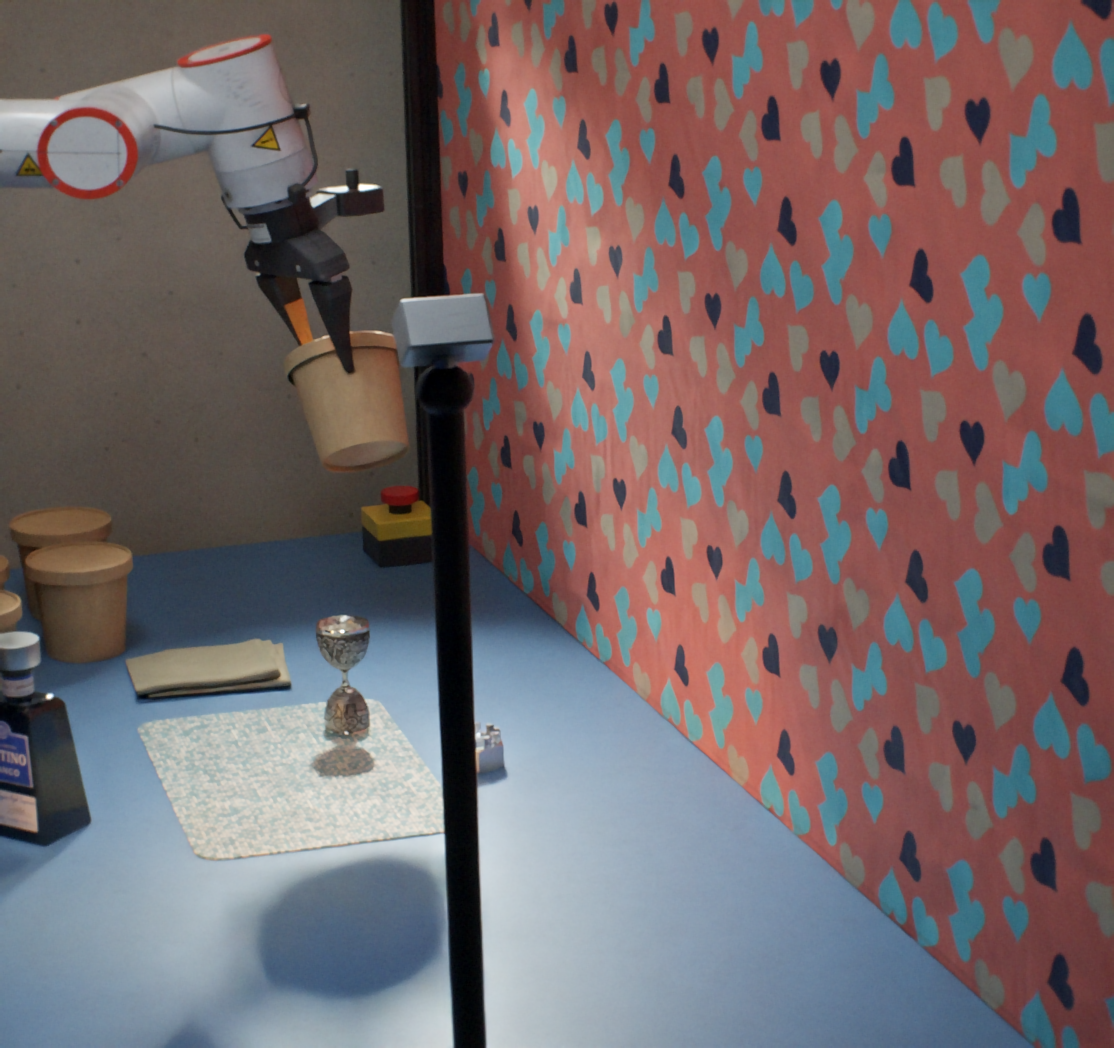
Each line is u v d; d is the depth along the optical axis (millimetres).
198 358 3072
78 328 3017
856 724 2128
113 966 2053
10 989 2016
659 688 2545
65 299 3003
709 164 2270
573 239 2618
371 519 3005
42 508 3062
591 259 2576
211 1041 1933
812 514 2159
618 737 2494
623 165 2464
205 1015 1972
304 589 2931
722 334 2291
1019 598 1844
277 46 2999
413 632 2788
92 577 2679
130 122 2216
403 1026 1951
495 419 2928
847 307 2049
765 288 2192
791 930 2092
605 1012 1967
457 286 3001
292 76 3014
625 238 2482
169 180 3003
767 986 2001
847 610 2118
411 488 3022
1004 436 1836
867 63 1962
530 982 2016
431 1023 1955
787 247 2140
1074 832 1809
